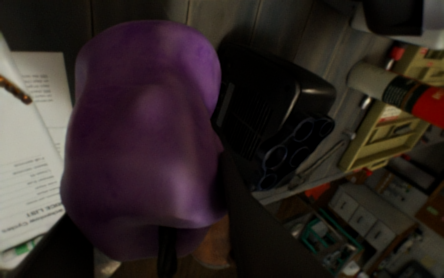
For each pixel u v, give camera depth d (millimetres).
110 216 80
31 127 264
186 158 80
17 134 261
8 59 225
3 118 247
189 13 286
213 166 87
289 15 360
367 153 811
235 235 57
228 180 77
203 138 96
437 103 398
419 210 3033
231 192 71
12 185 286
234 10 312
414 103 423
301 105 233
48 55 239
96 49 124
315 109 248
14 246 331
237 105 293
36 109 257
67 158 84
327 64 466
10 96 240
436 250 2945
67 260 92
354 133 628
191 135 89
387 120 743
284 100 235
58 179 312
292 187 653
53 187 314
